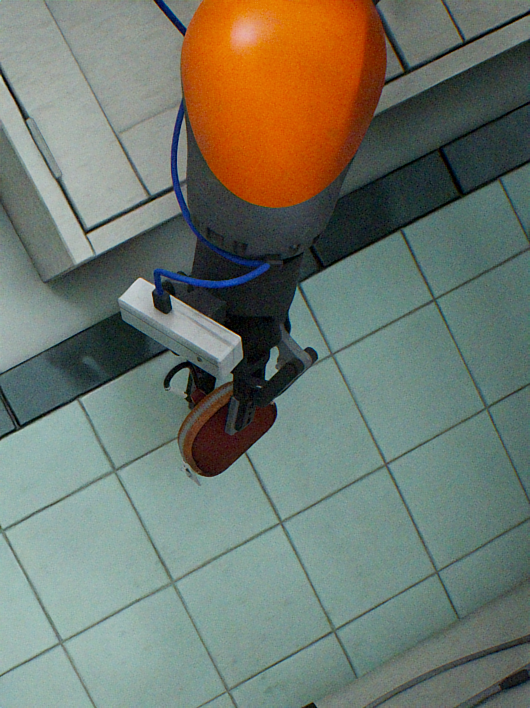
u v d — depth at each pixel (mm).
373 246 1357
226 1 911
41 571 1339
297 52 898
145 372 1340
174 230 1342
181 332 1047
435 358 1369
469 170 1361
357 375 1362
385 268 1359
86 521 1341
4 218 1325
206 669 1360
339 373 1360
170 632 1355
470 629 1316
